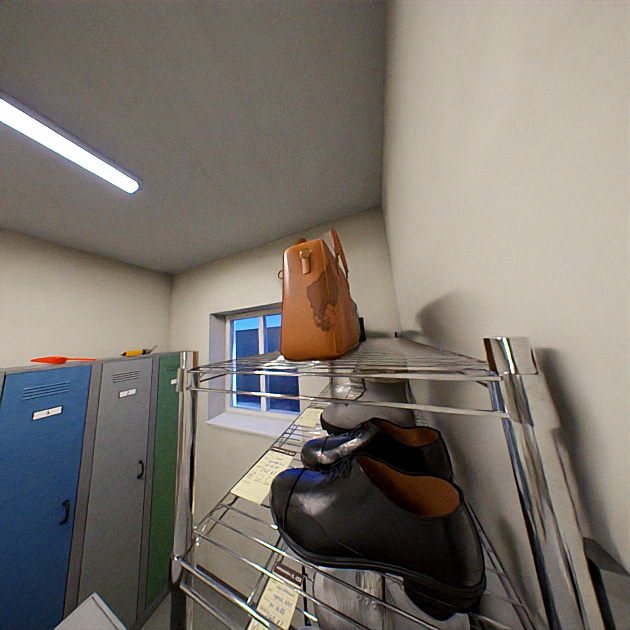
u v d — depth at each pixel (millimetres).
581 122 91
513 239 143
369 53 466
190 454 252
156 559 1129
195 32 416
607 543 106
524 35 113
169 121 578
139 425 1135
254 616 176
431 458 288
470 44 161
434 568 174
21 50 424
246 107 557
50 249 1150
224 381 1581
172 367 1356
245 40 432
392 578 195
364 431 344
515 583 206
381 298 968
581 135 92
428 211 316
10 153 636
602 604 101
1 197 808
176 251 1380
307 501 245
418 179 344
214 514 1261
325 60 473
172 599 221
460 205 212
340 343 246
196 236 1206
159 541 1154
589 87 87
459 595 167
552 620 109
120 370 1086
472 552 173
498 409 127
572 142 96
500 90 136
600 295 93
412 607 276
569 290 108
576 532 104
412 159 364
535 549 115
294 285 279
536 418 112
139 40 422
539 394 113
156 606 1101
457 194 215
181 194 861
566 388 118
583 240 97
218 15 397
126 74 472
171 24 404
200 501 1328
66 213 927
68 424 886
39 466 799
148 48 434
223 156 699
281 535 242
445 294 292
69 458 876
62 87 487
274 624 170
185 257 1485
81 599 856
